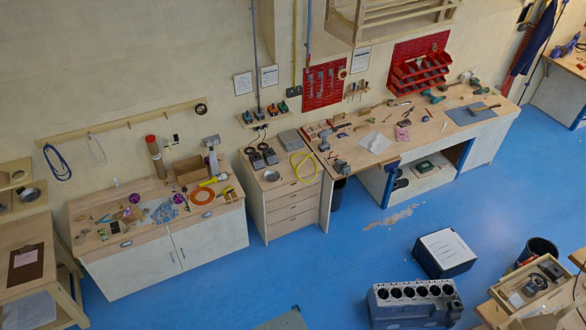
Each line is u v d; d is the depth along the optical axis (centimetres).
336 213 437.9
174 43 315.0
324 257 398.8
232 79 326.8
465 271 389.1
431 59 408.9
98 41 288.5
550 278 329.0
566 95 536.1
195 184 345.3
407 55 400.4
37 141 282.8
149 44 306.6
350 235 418.0
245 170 383.3
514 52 486.7
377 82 408.7
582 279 320.9
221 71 325.1
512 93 550.1
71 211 318.0
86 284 374.2
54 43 276.5
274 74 340.8
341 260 396.8
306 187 371.5
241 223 366.7
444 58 421.6
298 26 321.2
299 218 400.9
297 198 376.2
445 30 403.8
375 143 385.5
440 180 460.0
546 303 305.9
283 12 306.8
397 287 334.3
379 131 399.8
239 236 378.8
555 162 501.3
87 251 297.3
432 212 441.6
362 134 396.1
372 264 394.4
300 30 324.6
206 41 325.2
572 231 427.7
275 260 395.4
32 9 258.0
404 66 400.3
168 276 368.7
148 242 325.4
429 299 326.7
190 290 371.6
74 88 290.6
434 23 310.1
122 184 343.8
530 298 317.5
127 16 286.3
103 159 319.6
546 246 379.4
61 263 373.0
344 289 375.1
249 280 379.7
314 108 389.2
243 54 332.9
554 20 441.6
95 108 292.6
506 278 321.7
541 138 533.0
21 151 284.7
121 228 311.8
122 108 298.1
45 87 285.1
